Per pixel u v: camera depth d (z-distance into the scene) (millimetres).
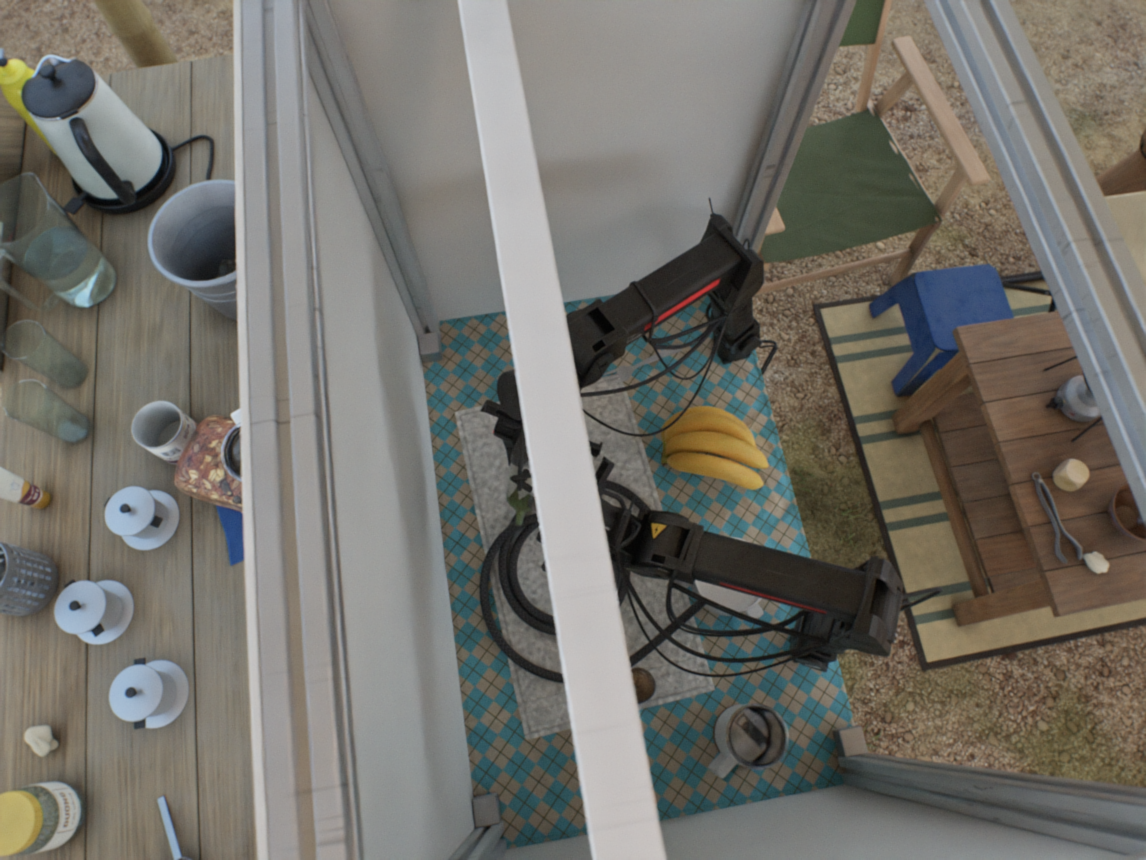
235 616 1208
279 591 454
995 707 1981
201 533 1251
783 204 2090
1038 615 2054
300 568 459
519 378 483
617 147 1087
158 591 1219
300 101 585
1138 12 2783
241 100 574
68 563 1233
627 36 905
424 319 1381
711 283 1000
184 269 1310
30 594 1162
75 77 1267
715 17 900
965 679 2004
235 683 1175
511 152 539
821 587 865
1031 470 1646
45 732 1125
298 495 474
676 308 998
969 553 2010
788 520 1337
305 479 477
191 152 1500
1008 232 2457
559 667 1250
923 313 2099
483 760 1207
